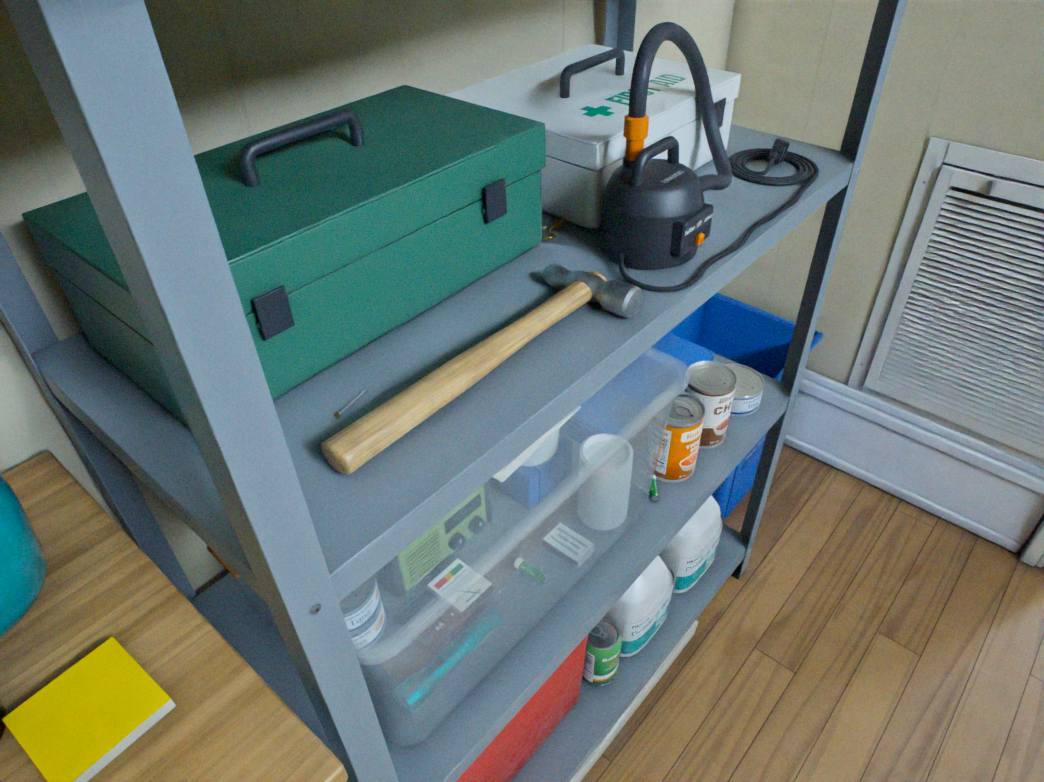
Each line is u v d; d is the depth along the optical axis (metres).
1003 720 1.257
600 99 0.826
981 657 1.349
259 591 0.465
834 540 1.567
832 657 1.357
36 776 0.454
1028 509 1.464
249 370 0.336
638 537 0.965
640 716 1.279
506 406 0.569
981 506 1.530
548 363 0.610
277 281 0.531
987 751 1.217
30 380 0.672
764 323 1.623
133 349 0.541
